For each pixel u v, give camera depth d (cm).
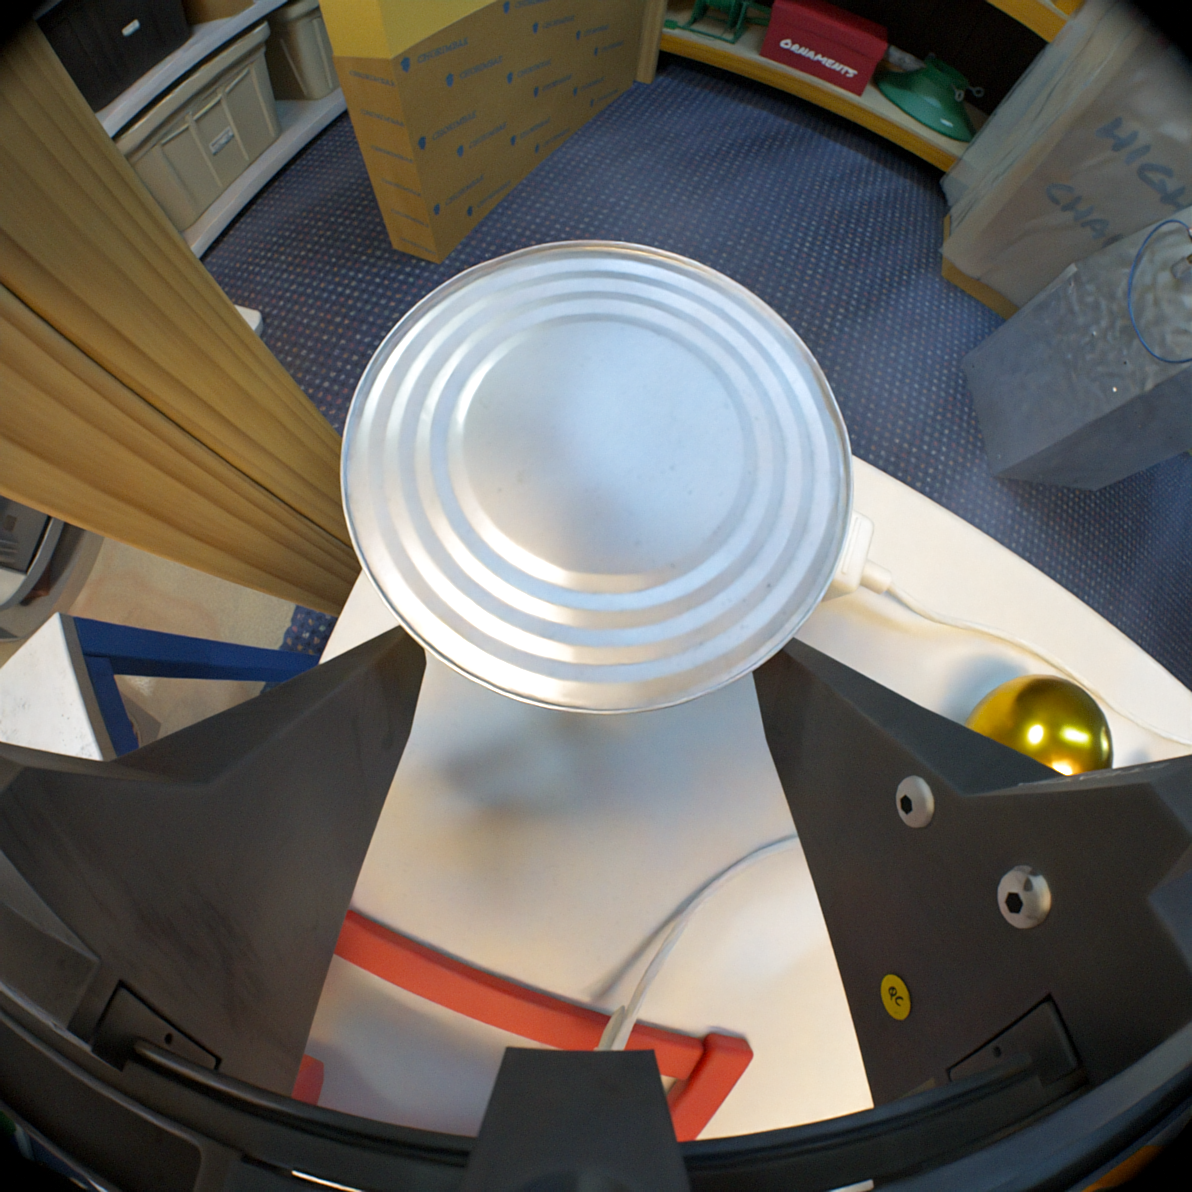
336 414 95.2
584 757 16.3
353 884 7.0
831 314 106.0
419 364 7.4
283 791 5.6
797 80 102.9
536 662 6.8
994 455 100.5
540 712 16.5
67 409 8.2
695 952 15.4
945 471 100.9
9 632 82.4
